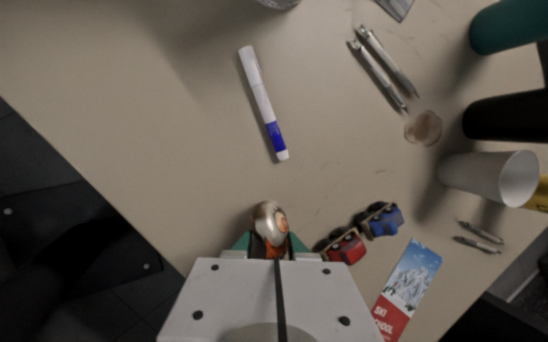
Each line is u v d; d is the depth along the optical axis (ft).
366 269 1.268
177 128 0.880
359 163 1.151
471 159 1.162
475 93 1.317
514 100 1.113
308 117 1.033
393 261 1.320
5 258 2.778
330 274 0.612
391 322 1.376
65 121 0.774
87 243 2.586
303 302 0.517
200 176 0.931
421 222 1.341
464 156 1.208
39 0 0.713
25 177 2.718
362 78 1.086
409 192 1.279
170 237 0.931
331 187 1.123
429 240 1.383
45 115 0.756
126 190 0.858
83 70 0.768
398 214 1.092
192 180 0.924
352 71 1.065
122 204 0.861
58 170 2.801
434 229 1.382
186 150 0.901
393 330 1.391
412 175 1.267
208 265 0.636
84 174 0.812
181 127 0.883
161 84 0.842
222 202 0.974
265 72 0.948
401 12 1.076
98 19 0.761
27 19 0.711
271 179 1.024
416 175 1.276
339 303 0.516
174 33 0.831
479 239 1.520
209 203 0.958
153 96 0.840
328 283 0.578
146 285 3.307
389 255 1.304
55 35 0.735
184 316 0.473
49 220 2.814
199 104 0.891
